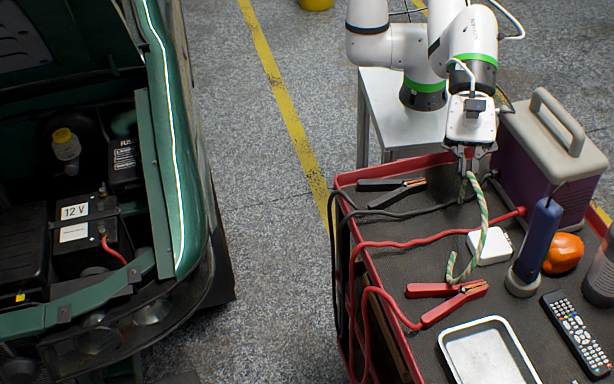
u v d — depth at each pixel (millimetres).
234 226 2386
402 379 1308
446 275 1089
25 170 1800
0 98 1527
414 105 1727
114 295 1266
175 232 1339
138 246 1641
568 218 1133
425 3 3749
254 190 2533
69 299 1260
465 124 1130
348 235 1388
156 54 1639
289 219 2402
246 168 2638
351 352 1420
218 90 3097
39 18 1104
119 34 1343
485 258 1108
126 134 1678
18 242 1384
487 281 1100
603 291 1007
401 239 1186
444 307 1035
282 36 3487
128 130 1681
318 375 1893
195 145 1555
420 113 1725
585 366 941
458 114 1136
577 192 1077
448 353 988
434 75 1648
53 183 1871
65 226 1457
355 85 3078
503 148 1197
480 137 1119
